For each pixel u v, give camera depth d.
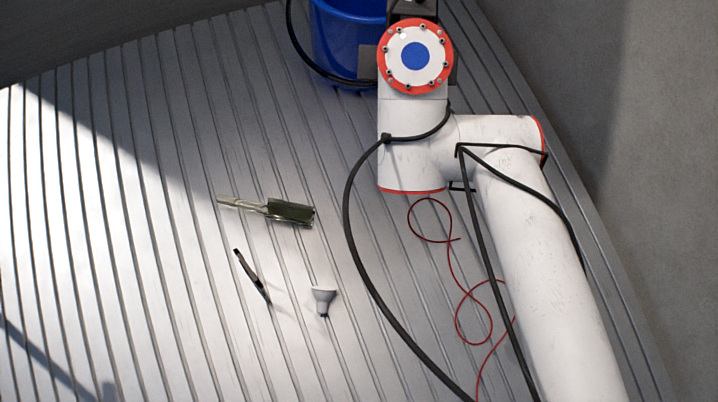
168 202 0.965
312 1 0.843
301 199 0.981
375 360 0.877
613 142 0.974
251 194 0.975
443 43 0.471
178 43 1.116
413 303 0.923
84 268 0.885
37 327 0.829
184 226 0.938
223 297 0.894
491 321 0.919
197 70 1.075
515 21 1.163
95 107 1.019
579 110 1.051
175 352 0.847
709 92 0.684
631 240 1.006
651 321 0.999
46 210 0.931
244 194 0.974
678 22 0.694
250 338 0.871
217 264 0.916
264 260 0.928
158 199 0.953
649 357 0.918
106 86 1.044
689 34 0.681
